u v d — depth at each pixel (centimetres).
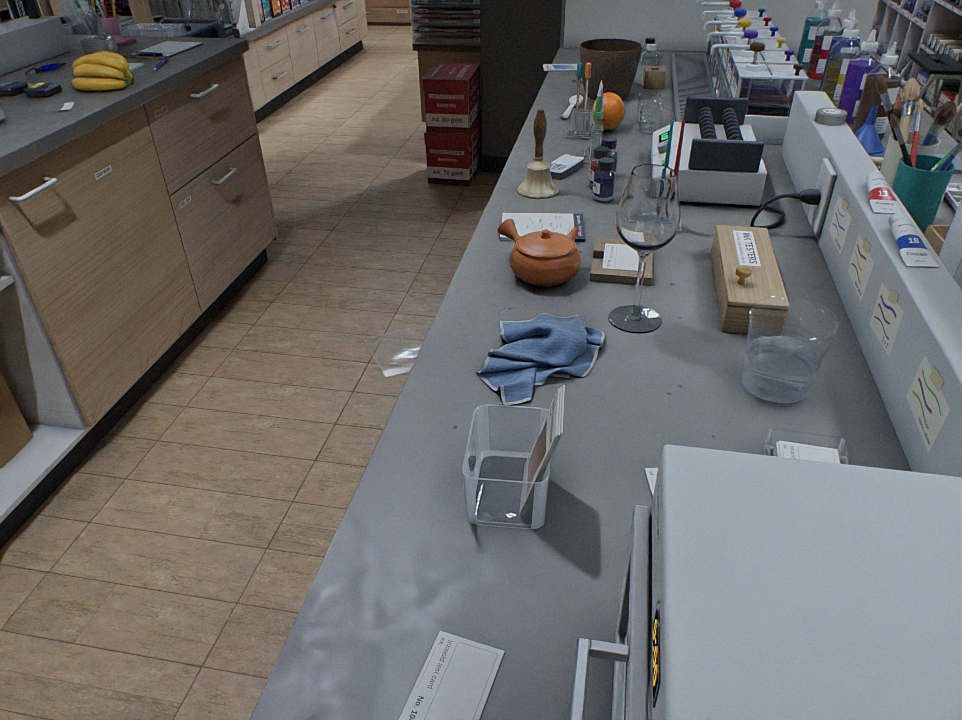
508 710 57.9
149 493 203.8
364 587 67.7
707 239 126.0
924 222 125.8
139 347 226.9
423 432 85.6
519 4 349.6
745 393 90.6
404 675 60.5
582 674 43.5
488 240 127.1
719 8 232.2
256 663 160.5
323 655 62.1
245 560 183.9
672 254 121.6
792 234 127.0
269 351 260.7
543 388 92.1
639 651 43.9
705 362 96.1
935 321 78.4
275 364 254.1
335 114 493.6
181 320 247.9
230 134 267.1
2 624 169.8
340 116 489.7
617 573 68.5
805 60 217.8
